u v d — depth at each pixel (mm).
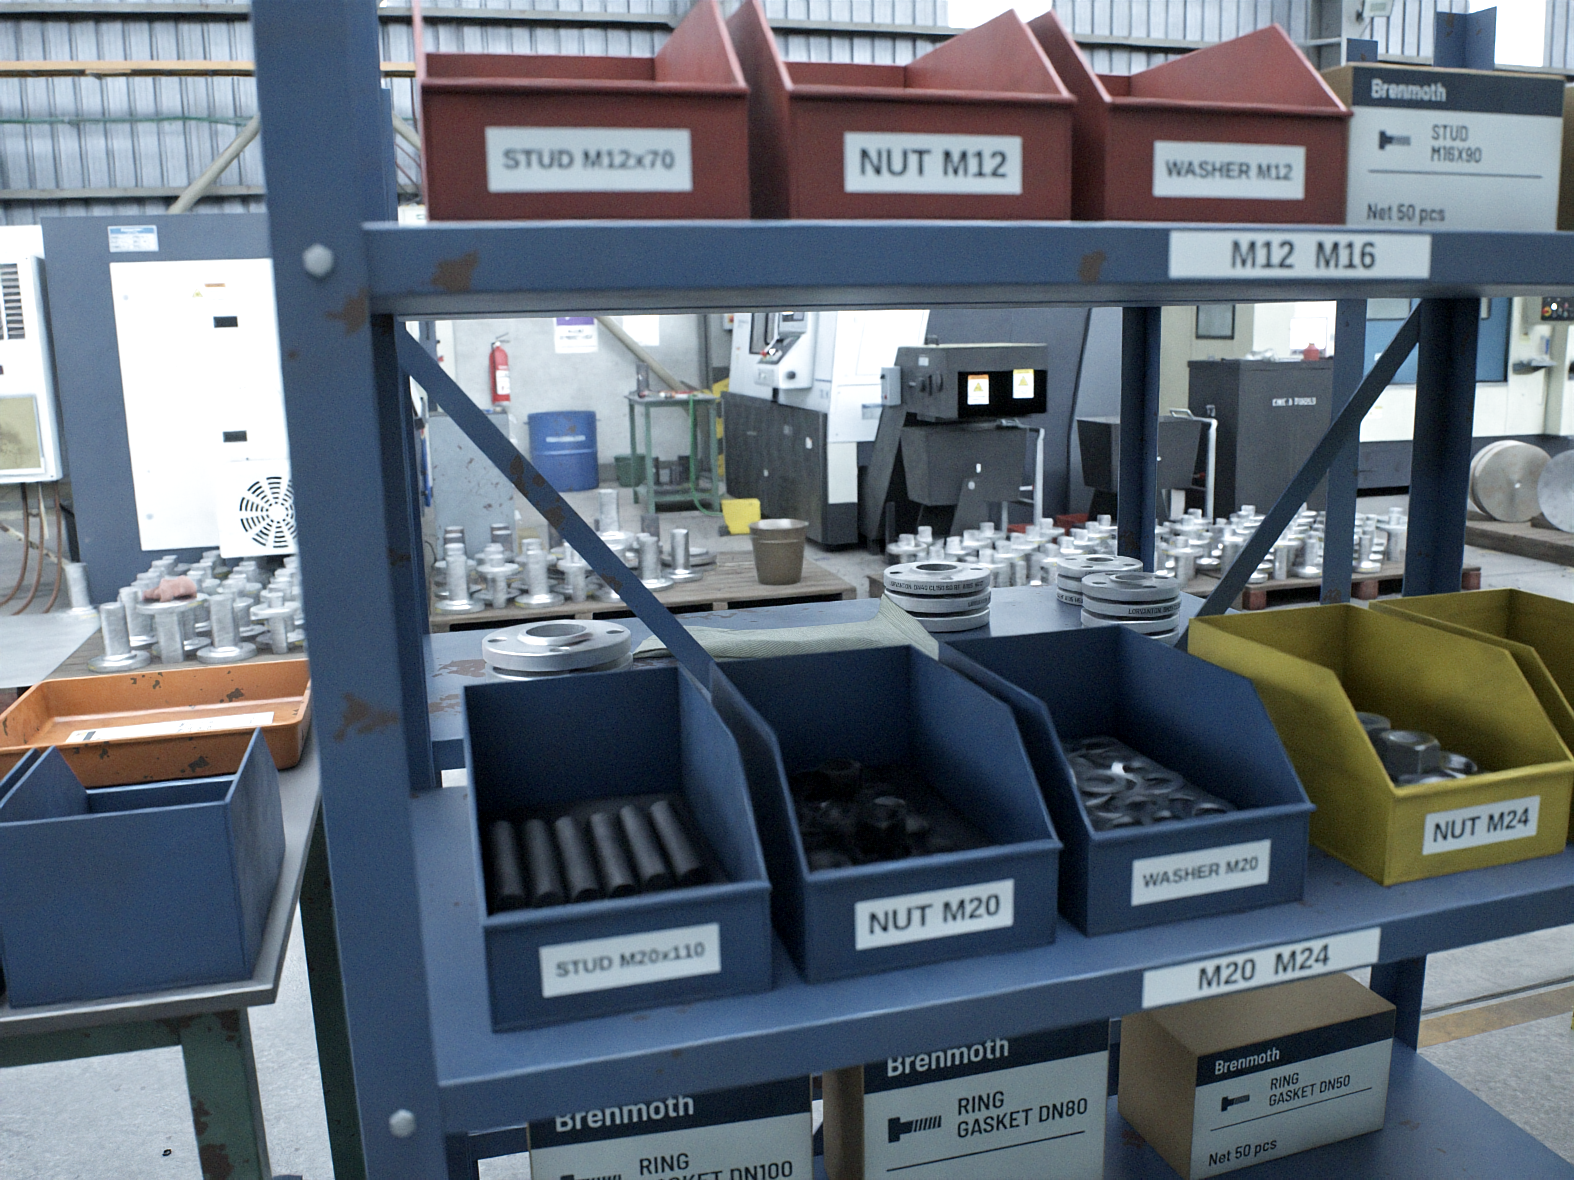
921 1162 1049
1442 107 752
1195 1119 1114
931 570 1570
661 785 903
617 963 669
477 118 574
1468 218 770
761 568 5916
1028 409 6098
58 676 4534
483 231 547
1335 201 701
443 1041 651
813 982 703
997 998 691
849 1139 1069
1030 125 645
